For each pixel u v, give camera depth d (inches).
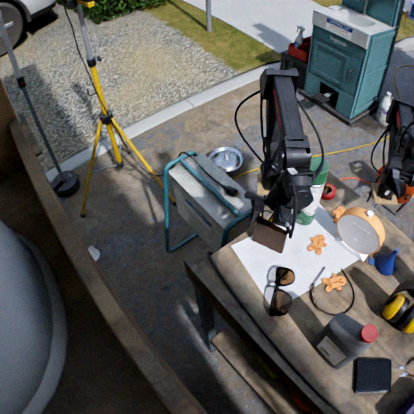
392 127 43.61
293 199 32.11
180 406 5.96
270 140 39.74
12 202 12.33
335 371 31.52
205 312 46.49
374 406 28.68
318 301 36.48
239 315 33.08
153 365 6.49
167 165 60.04
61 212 8.90
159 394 6.12
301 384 28.55
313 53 101.43
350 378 30.89
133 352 6.65
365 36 81.04
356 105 101.01
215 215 54.82
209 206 55.91
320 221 42.92
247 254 40.37
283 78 33.56
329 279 37.81
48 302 9.17
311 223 42.78
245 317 35.71
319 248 40.44
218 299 34.17
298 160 31.77
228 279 38.49
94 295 7.44
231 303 36.73
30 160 10.22
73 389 8.18
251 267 39.33
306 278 38.24
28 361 7.32
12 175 13.26
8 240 8.47
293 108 32.81
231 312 33.29
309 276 38.38
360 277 37.97
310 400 27.77
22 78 62.65
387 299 33.82
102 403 7.99
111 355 8.87
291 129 32.30
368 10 88.13
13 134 11.17
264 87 35.18
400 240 40.77
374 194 44.97
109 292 7.50
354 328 26.41
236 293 37.44
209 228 59.86
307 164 32.19
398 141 37.13
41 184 9.55
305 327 34.73
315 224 42.67
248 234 42.04
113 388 8.28
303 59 110.35
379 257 38.67
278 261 39.69
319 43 96.65
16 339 6.98
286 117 32.57
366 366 30.99
